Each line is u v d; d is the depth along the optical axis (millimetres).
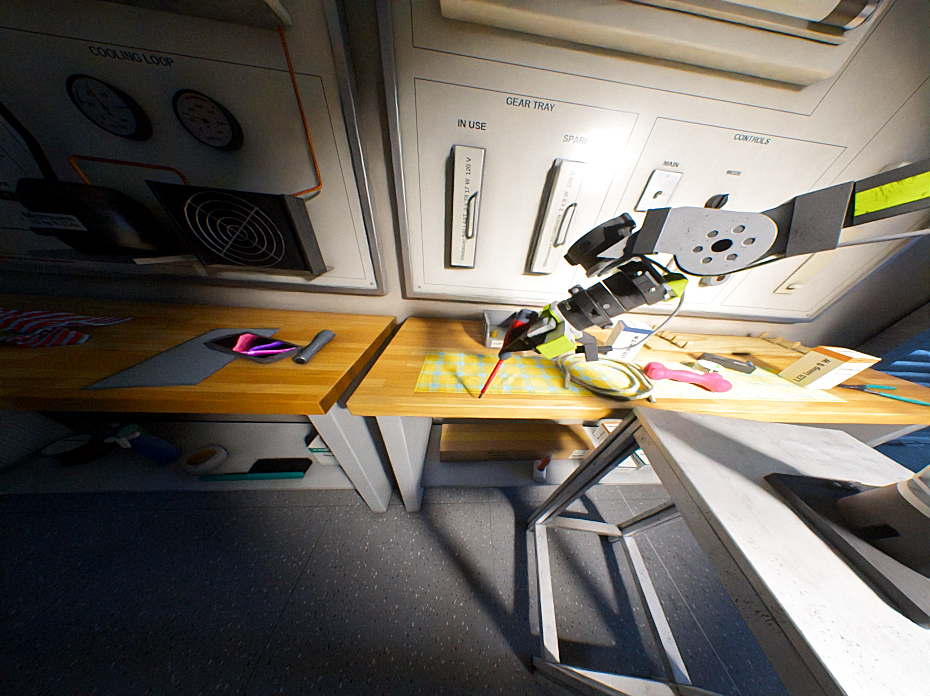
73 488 775
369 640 628
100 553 737
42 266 596
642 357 647
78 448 823
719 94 452
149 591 674
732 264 183
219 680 555
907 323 877
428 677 584
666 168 526
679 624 706
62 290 675
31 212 411
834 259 693
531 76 425
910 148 522
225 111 427
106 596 658
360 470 640
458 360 540
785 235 164
